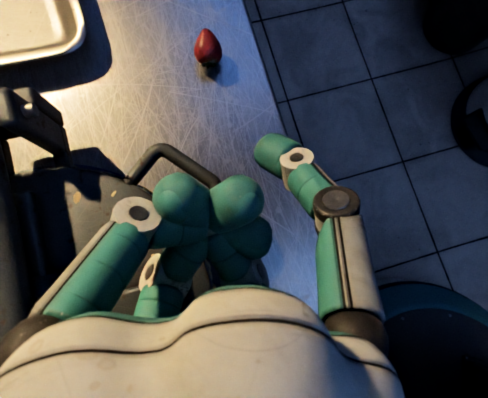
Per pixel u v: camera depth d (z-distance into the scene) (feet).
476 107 3.921
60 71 0.947
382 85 4.142
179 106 0.952
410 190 3.920
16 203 0.683
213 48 0.911
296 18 4.232
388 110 4.087
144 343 0.230
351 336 0.296
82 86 0.943
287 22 4.213
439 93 4.173
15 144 0.902
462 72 4.245
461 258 3.813
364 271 0.359
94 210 0.720
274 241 0.900
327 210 0.425
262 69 0.989
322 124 3.998
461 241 3.849
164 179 0.433
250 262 0.501
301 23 4.224
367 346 0.286
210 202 0.448
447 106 4.148
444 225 3.870
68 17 0.946
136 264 0.383
